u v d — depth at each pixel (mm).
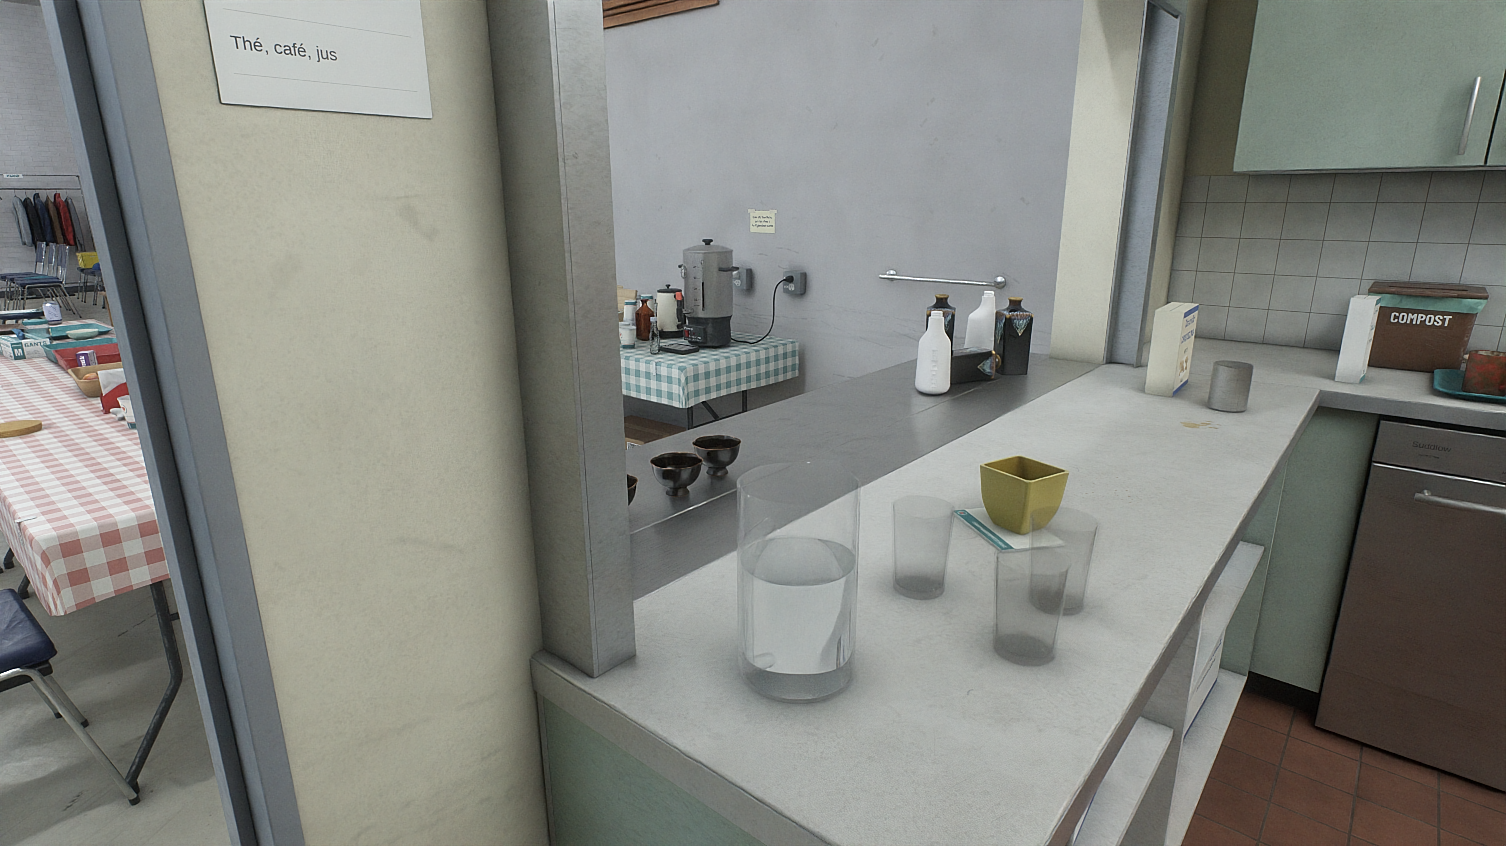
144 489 1789
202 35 514
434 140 643
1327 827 1759
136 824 1787
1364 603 1927
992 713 713
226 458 563
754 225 3713
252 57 536
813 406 1761
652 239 4189
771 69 3469
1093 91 2053
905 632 846
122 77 484
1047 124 2761
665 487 1274
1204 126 2454
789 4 3341
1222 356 2280
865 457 1415
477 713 772
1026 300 2940
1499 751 1832
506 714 799
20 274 10207
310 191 579
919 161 3104
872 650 813
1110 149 2055
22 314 6654
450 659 738
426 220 649
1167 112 1954
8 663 1645
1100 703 726
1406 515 1837
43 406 2519
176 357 530
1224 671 2137
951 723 700
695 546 1058
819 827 585
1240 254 2461
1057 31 2677
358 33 584
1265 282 2433
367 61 592
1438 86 1856
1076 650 811
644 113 4033
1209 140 2453
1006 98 2834
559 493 739
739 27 3534
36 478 1864
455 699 750
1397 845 1710
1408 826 1761
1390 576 1882
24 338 3311
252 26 533
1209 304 2545
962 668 781
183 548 597
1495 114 1848
